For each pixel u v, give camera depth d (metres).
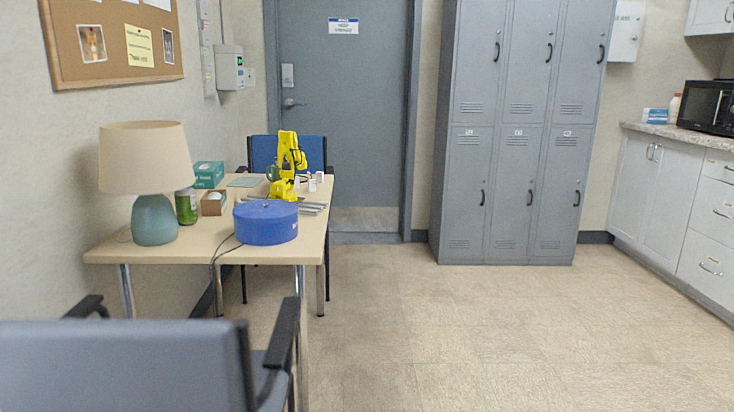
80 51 1.251
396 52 3.140
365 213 3.484
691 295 2.648
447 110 2.745
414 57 2.994
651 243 2.887
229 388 0.779
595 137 3.203
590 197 3.336
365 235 3.481
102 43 1.360
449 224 2.913
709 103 2.566
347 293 2.619
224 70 2.538
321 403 1.769
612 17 2.567
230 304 2.475
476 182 2.834
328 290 2.513
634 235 3.047
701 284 2.463
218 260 1.275
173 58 1.903
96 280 1.372
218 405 0.793
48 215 1.151
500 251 2.980
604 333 2.273
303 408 1.496
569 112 2.720
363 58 3.146
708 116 2.572
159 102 1.812
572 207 2.903
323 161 2.768
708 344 2.199
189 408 0.795
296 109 3.236
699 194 2.483
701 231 2.467
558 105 2.706
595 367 2.014
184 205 1.470
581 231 3.412
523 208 2.895
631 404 1.796
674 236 2.683
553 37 2.590
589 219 3.388
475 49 2.597
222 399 0.787
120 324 0.742
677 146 2.654
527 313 2.444
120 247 1.317
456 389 1.860
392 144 3.332
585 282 2.810
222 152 2.709
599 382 1.918
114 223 1.474
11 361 0.748
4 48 1.000
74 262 1.262
